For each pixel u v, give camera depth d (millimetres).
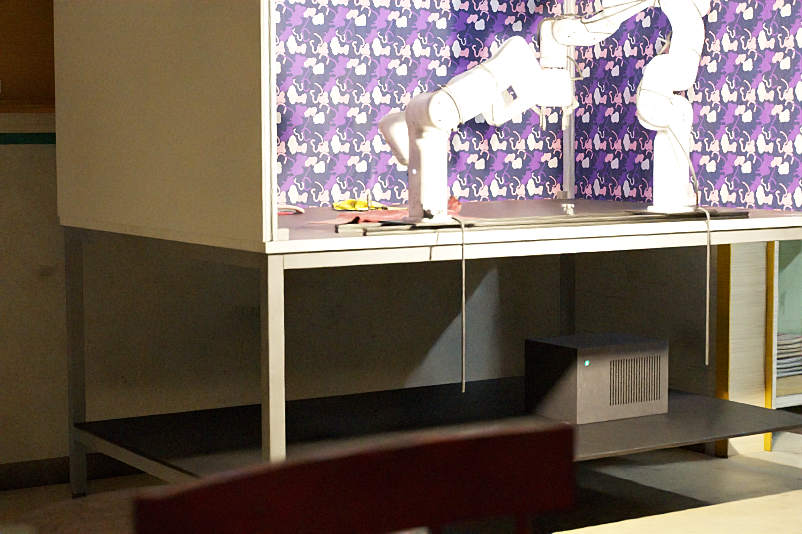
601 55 5586
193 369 5252
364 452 1217
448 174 5488
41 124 4920
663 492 4868
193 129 3946
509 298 5922
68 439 5035
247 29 3681
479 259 5838
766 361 5458
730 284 5308
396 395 5246
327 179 5237
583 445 4413
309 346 5481
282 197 5154
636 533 4381
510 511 1293
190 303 5230
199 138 3920
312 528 1187
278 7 5100
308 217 4629
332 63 5218
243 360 5348
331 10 5203
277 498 1161
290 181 5165
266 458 3739
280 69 5119
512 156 5627
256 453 4325
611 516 4574
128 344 5123
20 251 4911
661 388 4880
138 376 5149
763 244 5420
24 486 4956
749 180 5016
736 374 5393
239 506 1132
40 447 4987
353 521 1214
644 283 5663
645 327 5670
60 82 4685
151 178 4171
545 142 5700
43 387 4980
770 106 4925
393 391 5325
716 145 5131
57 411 5009
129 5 4239
